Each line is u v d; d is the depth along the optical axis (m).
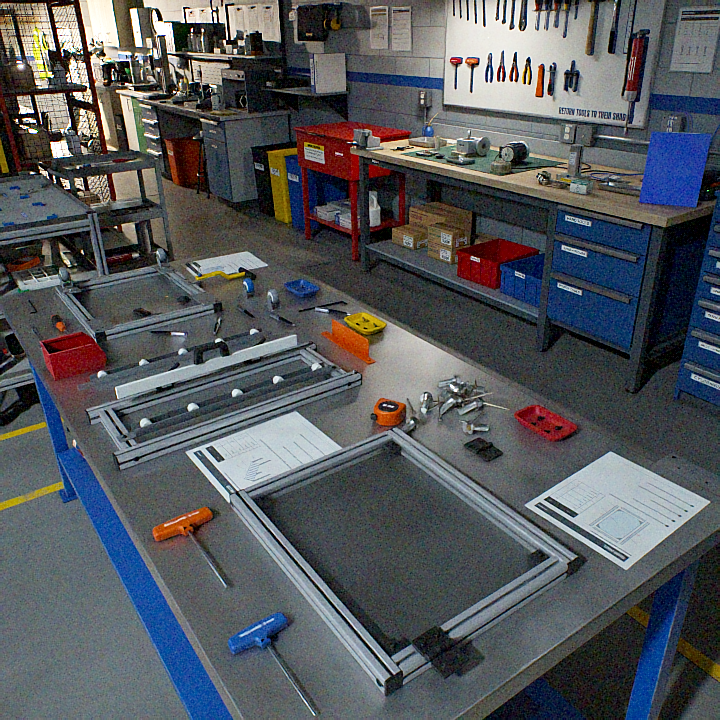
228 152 6.423
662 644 1.387
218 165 6.636
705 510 1.248
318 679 0.944
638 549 1.160
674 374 3.467
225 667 0.965
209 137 6.629
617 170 3.711
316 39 5.754
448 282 4.215
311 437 1.494
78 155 5.693
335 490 1.323
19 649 2.016
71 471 2.446
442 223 4.535
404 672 0.921
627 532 1.198
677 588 1.315
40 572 2.299
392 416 1.514
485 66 4.391
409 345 1.907
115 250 4.904
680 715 1.783
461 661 0.923
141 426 1.463
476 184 3.777
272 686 0.936
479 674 0.946
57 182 4.497
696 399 3.161
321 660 0.972
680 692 1.843
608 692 1.847
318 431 1.515
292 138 6.729
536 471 1.365
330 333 1.985
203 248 5.595
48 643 2.033
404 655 0.941
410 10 4.843
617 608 1.066
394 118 5.329
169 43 7.803
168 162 7.955
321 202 5.971
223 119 6.260
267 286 2.360
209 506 1.288
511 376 3.484
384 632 1.014
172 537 1.212
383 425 1.528
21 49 6.041
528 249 4.198
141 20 8.918
